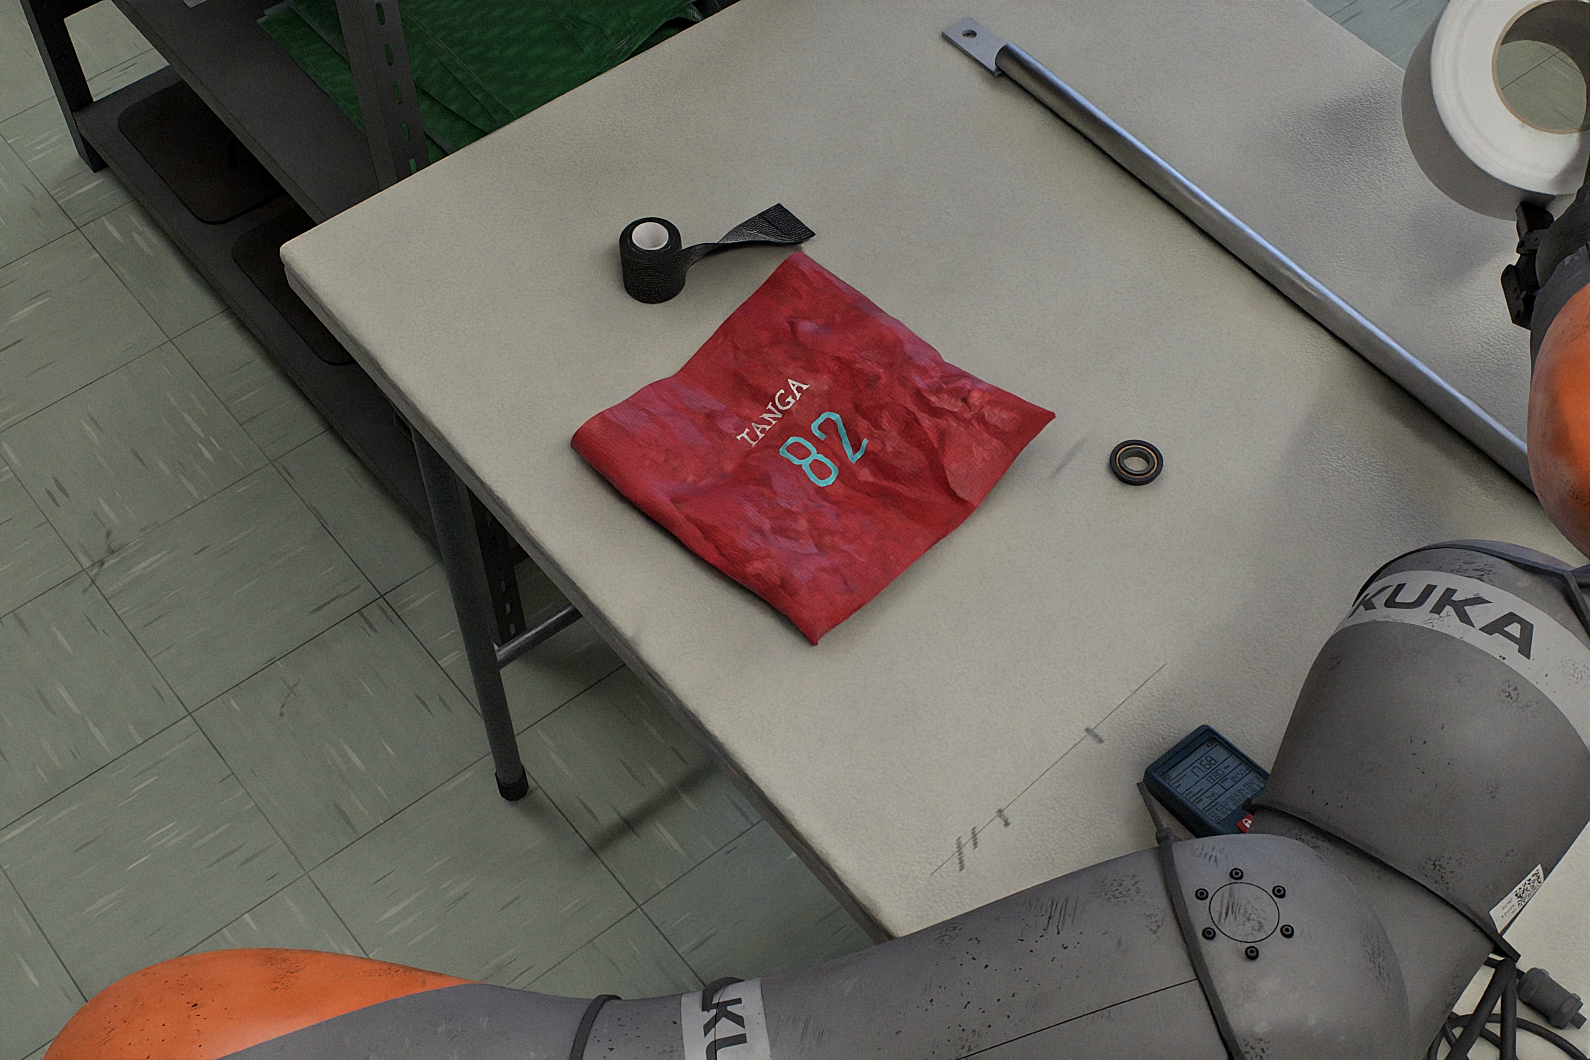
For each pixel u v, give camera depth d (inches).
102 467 92.17
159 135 98.25
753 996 33.51
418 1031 33.24
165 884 80.43
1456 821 34.85
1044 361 56.80
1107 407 55.85
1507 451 53.88
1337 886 31.79
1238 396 56.01
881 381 54.51
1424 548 37.66
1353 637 36.74
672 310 58.04
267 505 90.84
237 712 84.83
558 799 82.34
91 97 99.75
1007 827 48.69
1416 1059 35.44
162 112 99.15
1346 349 56.90
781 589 51.31
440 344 57.45
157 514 90.64
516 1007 33.82
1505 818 34.85
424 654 86.32
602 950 78.62
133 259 99.35
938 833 48.62
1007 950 31.66
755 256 59.17
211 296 97.91
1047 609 52.16
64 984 78.10
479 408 56.12
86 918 79.65
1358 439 55.11
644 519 53.93
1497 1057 45.30
